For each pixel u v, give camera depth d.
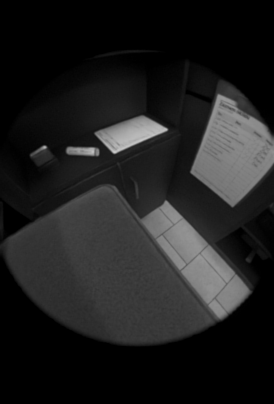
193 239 0.767
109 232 0.203
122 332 0.129
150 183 0.557
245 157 0.321
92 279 0.164
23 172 0.322
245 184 0.358
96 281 0.163
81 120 0.397
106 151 0.374
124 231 0.206
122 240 0.197
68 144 0.408
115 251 0.187
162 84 0.376
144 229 0.212
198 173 0.502
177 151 0.547
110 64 0.321
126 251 0.187
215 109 0.321
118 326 0.134
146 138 0.401
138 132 0.423
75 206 0.233
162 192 0.701
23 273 0.160
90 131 0.441
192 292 0.159
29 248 0.183
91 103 0.378
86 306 0.145
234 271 0.640
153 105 0.463
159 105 0.439
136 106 0.473
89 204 0.233
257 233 0.425
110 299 0.152
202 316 0.138
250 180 0.338
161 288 0.158
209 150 0.409
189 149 0.486
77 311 0.141
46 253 0.179
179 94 0.351
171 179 0.689
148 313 0.142
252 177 0.329
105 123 0.453
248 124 0.270
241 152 0.324
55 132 0.374
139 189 0.537
